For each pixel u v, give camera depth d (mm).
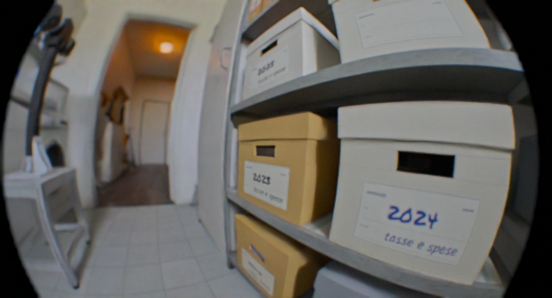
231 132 636
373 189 208
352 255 217
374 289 192
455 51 74
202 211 955
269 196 410
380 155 200
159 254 622
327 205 405
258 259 453
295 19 314
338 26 229
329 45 389
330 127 368
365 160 220
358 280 228
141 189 1643
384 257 177
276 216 385
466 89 128
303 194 325
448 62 89
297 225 335
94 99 745
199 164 972
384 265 169
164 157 4419
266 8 413
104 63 724
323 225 334
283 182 370
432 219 128
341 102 410
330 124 367
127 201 1175
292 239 418
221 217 669
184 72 1305
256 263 463
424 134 141
